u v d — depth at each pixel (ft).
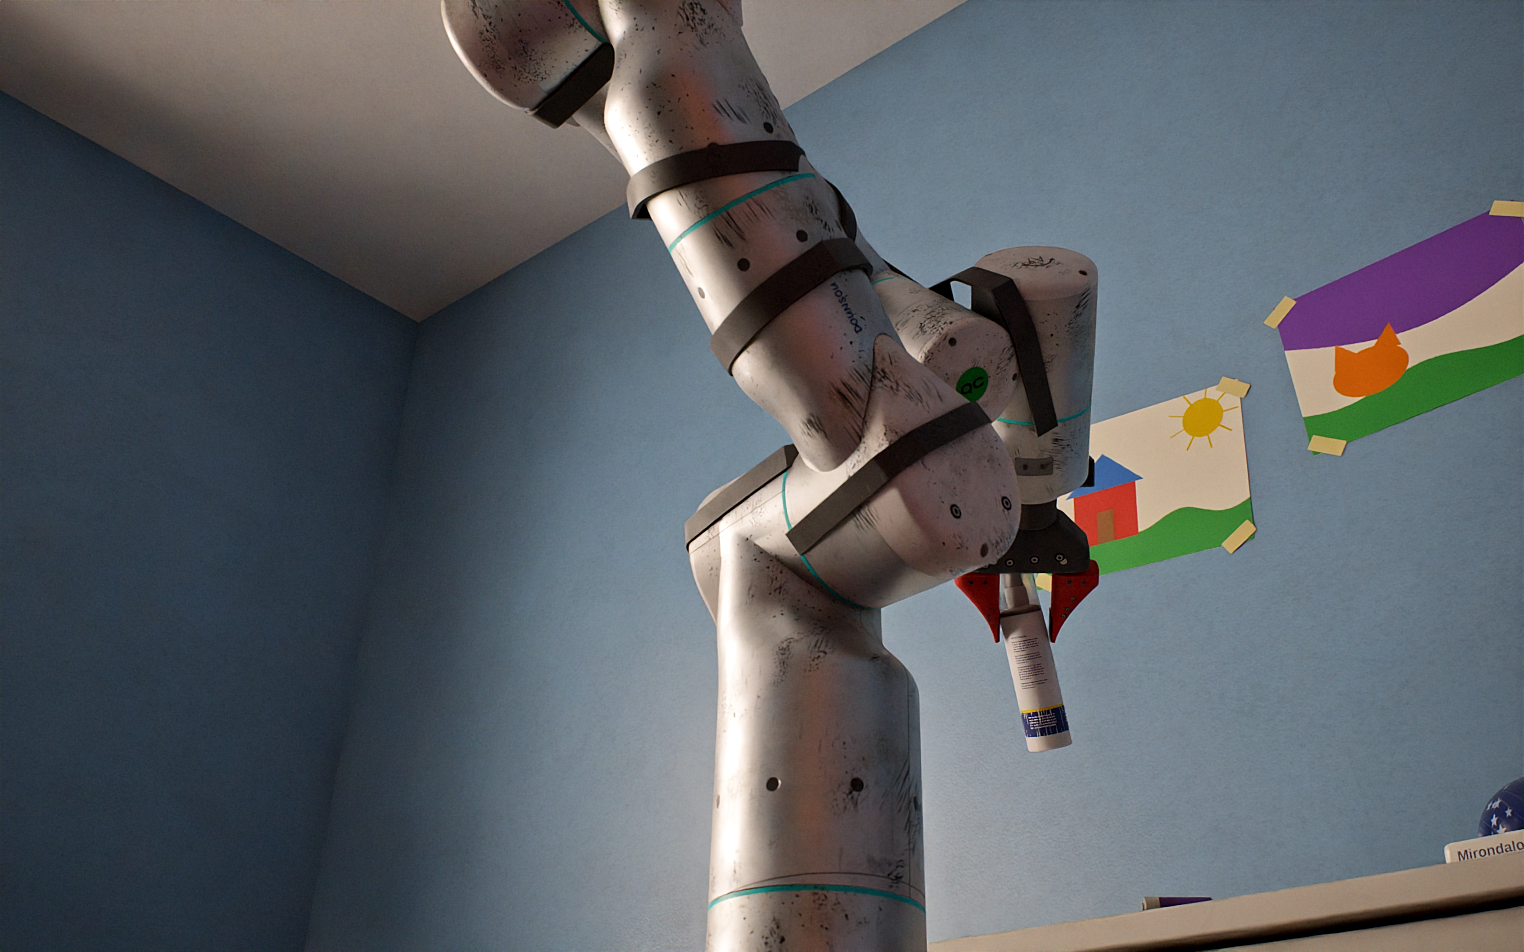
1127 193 6.500
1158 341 6.049
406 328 10.382
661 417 8.115
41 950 7.205
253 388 9.242
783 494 2.991
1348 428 5.318
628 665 7.432
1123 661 5.539
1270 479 5.445
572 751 7.446
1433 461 5.057
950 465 2.866
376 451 9.820
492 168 9.062
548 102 3.238
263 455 9.136
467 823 7.771
